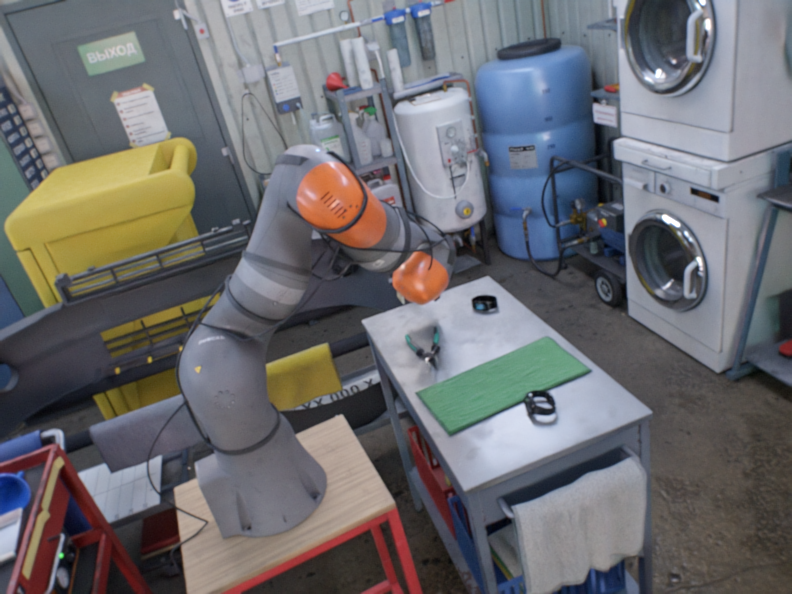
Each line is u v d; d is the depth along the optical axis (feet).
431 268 4.524
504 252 13.205
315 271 7.748
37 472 5.397
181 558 7.393
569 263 12.306
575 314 10.648
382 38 11.808
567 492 4.060
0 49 10.085
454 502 6.010
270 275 3.670
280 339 12.179
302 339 11.987
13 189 9.578
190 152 9.900
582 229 11.678
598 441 4.229
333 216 3.474
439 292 4.596
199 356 3.805
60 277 6.580
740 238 7.599
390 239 4.012
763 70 6.699
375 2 11.509
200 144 11.615
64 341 7.237
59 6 10.099
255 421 3.926
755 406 7.874
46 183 8.693
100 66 10.606
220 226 12.355
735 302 8.030
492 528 6.269
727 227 7.463
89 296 6.968
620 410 4.357
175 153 9.305
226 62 11.168
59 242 7.668
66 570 5.520
